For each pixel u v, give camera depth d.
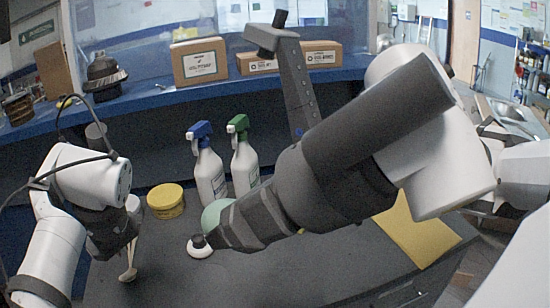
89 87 0.681
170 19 6.227
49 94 0.848
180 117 0.904
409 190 0.164
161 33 6.315
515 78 3.705
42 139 0.764
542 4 2.581
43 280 0.170
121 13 5.734
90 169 0.282
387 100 0.138
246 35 0.226
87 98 0.810
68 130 0.791
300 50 0.235
